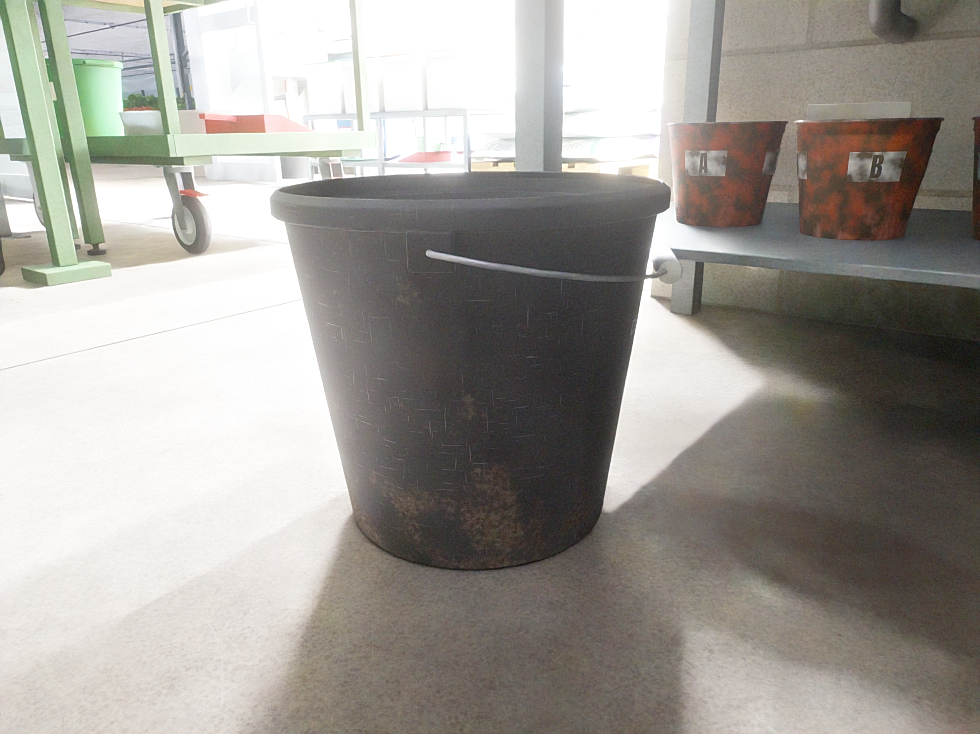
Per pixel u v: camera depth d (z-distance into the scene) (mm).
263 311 1291
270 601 489
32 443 750
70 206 2012
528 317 436
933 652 431
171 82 1705
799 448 705
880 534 555
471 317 430
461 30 6647
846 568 513
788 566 517
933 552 530
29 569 531
